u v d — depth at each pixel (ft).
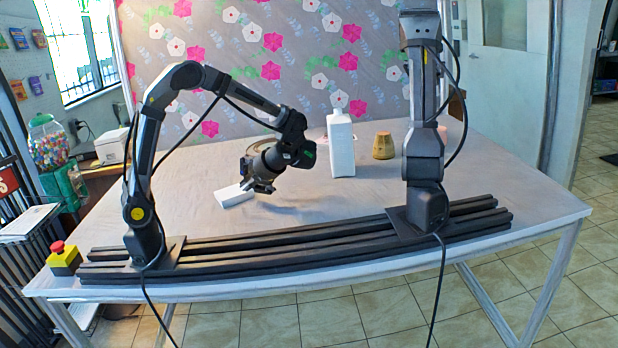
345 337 4.666
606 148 9.323
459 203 2.396
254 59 4.460
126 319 5.150
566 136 6.282
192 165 4.115
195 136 4.814
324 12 4.288
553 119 6.639
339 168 3.274
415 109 1.937
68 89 7.501
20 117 4.422
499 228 2.167
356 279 2.191
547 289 2.689
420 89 1.892
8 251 4.051
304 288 2.176
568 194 2.447
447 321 4.619
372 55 4.590
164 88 1.813
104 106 8.477
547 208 2.328
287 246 2.171
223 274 2.077
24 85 4.984
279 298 5.600
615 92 15.050
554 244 5.655
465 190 2.801
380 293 5.442
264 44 4.390
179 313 5.343
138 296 2.103
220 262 2.070
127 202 1.844
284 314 5.237
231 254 2.142
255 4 4.153
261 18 4.240
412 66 1.868
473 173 3.074
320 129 4.869
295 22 4.309
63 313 2.242
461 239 2.159
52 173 4.126
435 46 1.785
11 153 4.341
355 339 4.605
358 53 4.562
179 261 2.105
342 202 2.882
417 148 2.003
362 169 3.453
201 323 5.120
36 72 5.324
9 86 4.231
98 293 2.033
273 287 2.148
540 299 2.766
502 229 2.175
